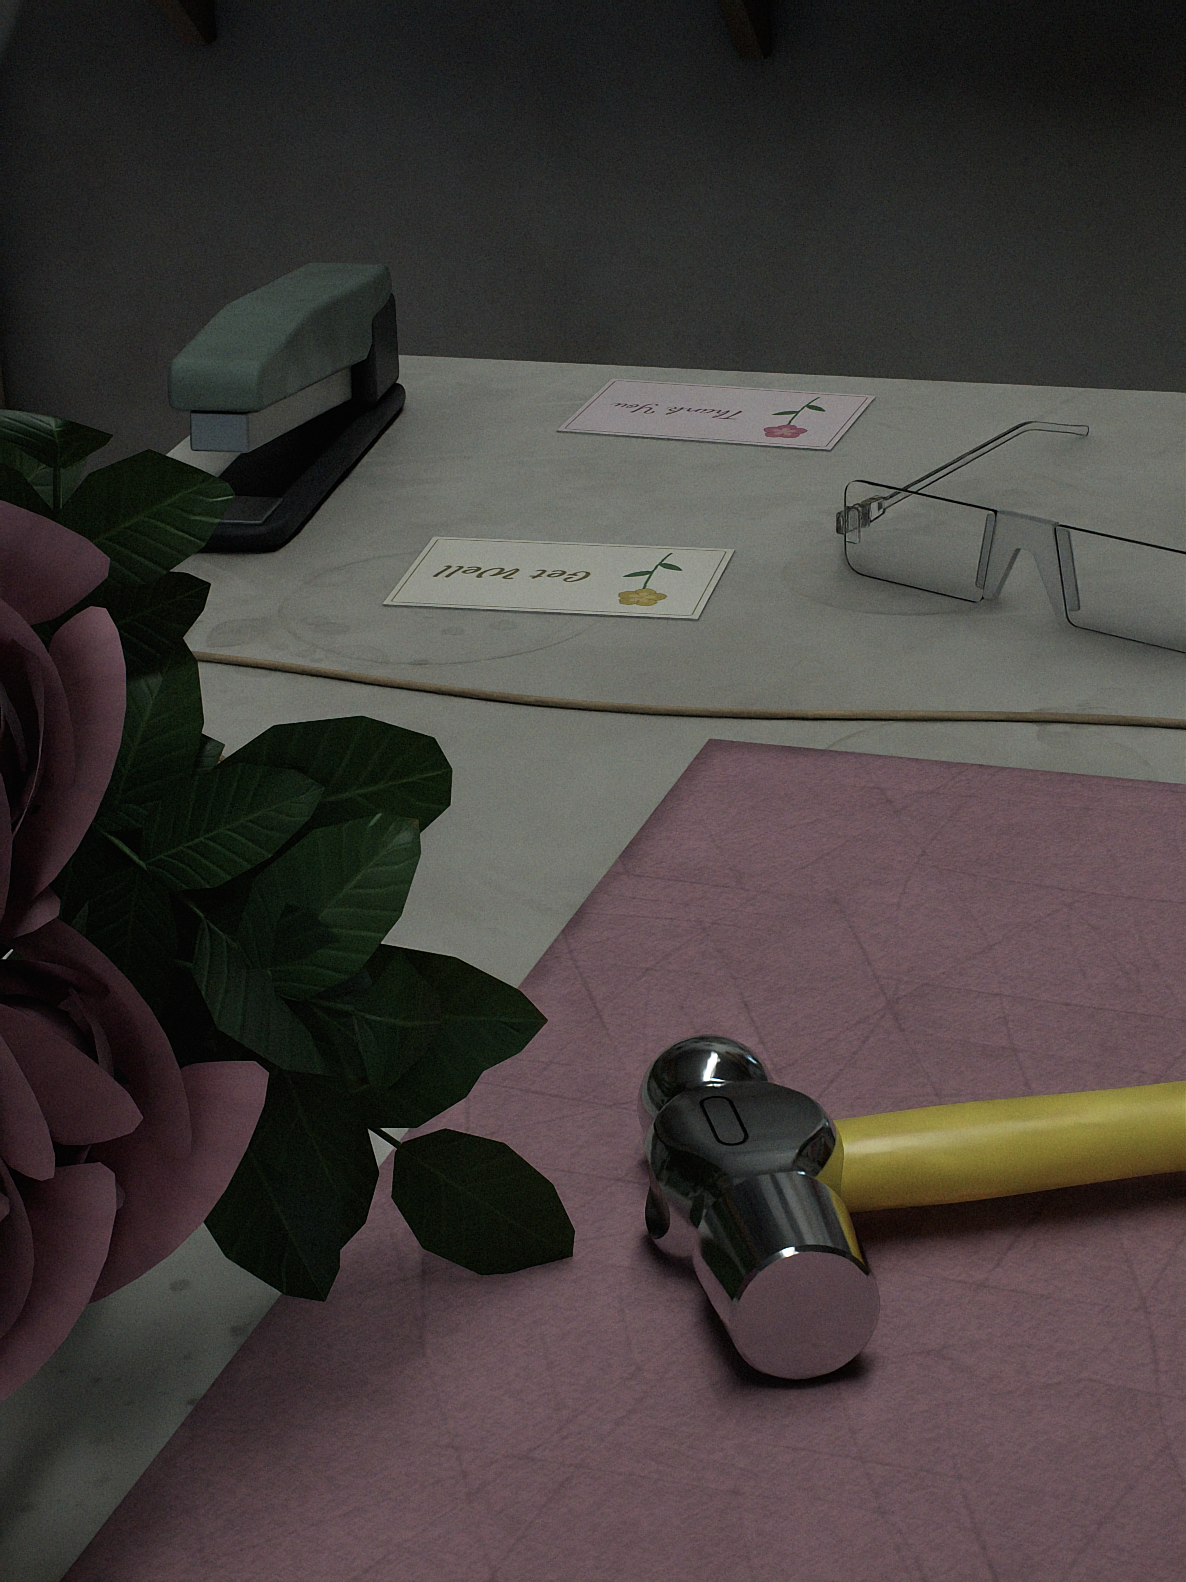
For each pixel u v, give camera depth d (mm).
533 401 1211
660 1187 702
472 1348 680
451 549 1079
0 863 565
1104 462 1135
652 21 2335
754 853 877
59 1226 571
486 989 642
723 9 2253
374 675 985
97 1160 598
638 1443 649
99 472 628
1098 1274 696
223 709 972
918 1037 787
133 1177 599
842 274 2367
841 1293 657
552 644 1008
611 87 2359
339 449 1145
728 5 2248
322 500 1126
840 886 858
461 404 1211
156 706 639
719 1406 659
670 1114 702
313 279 1159
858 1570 613
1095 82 2276
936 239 2342
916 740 938
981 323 2356
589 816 901
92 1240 569
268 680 990
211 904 636
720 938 835
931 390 1208
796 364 2399
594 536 1088
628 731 950
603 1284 699
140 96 2448
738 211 2369
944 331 2364
